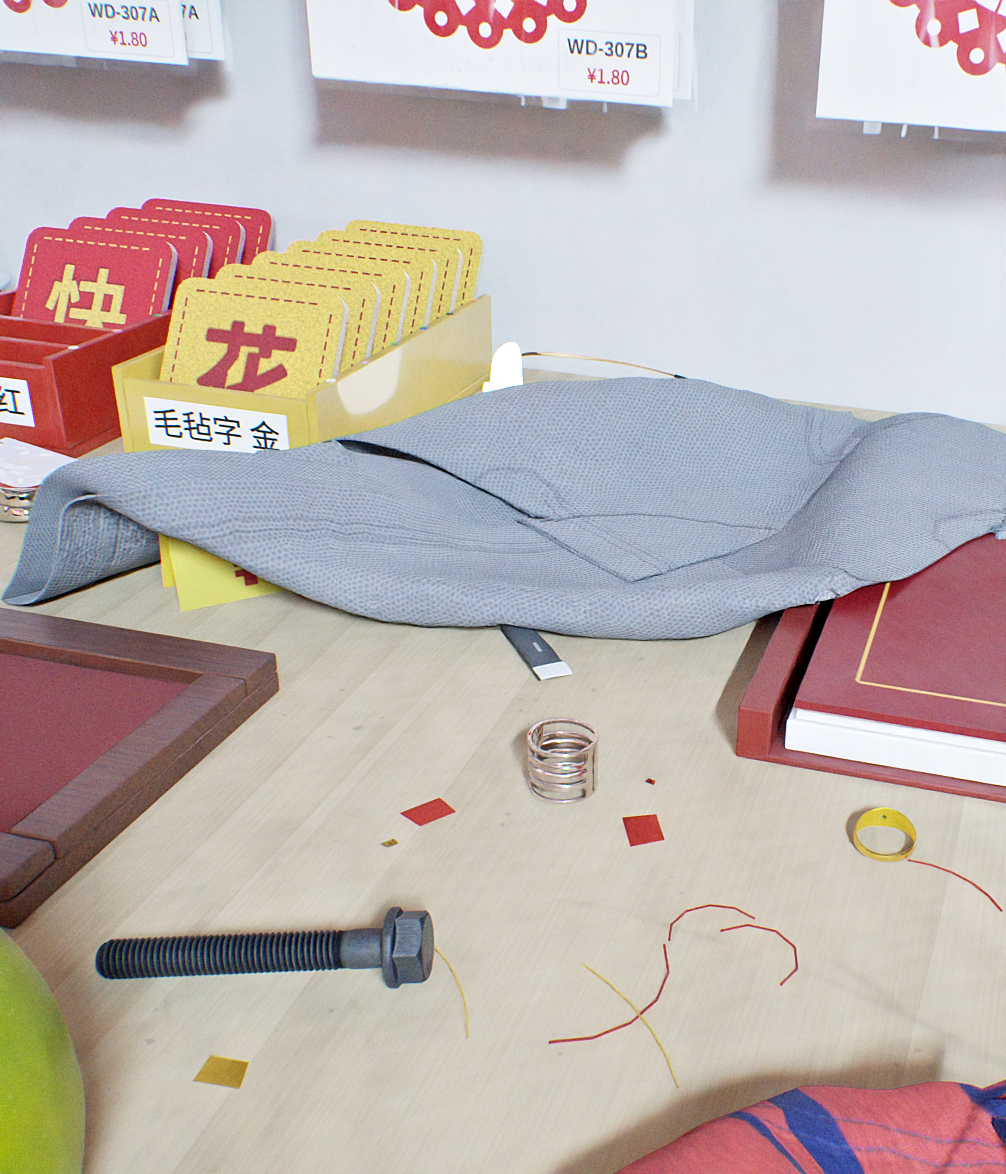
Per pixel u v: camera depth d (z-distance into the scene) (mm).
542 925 363
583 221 779
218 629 504
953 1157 279
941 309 751
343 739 440
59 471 482
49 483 486
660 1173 268
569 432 612
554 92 672
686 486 629
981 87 625
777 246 759
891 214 737
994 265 735
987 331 750
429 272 714
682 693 477
